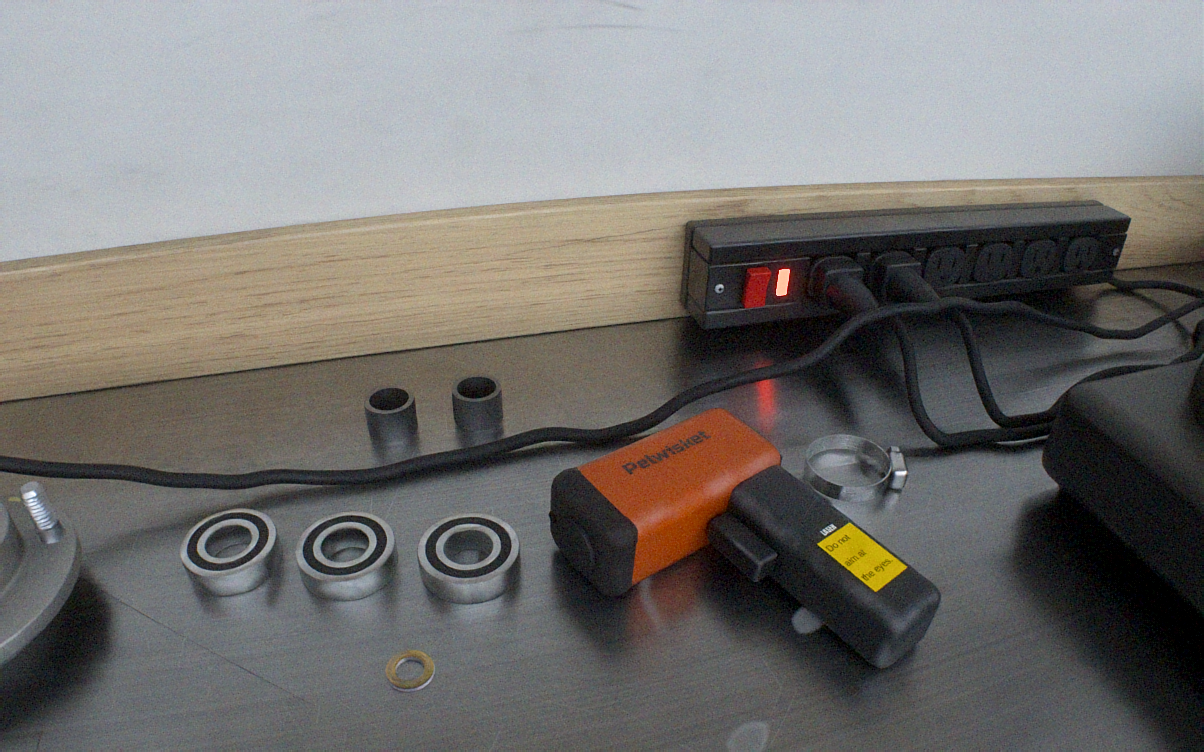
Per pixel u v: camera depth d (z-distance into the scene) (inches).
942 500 14.00
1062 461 13.40
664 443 12.86
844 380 17.58
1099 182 21.94
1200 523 10.62
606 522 11.29
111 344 15.92
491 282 17.93
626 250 18.49
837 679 10.61
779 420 16.15
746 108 18.41
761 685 10.55
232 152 15.56
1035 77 20.21
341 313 17.23
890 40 18.46
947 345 19.14
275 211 16.49
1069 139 21.69
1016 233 19.65
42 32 13.21
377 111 16.06
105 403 15.93
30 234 15.02
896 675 10.64
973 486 14.37
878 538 13.14
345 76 15.48
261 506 13.41
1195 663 10.56
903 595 10.46
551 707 10.20
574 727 9.93
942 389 17.34
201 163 15.46
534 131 17.29
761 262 17.82
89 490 13.47
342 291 16.98
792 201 19.06
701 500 11.98
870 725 9.93
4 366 15.38
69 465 12.29
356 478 13.89
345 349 17.71
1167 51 21.05
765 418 16.20
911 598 10.42
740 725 9.98
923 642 11.15
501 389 15.67
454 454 14.50
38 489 10.49
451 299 17.85
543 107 17.06
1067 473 13.30
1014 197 21.05
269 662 10.56
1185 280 23.65
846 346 18.93
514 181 17.77
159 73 14.30
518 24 15.95
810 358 16.03
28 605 9.78
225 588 11.45
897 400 16.91
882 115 19.52
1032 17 19.19
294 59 14.99
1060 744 9.53
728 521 12.12
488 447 14.71
